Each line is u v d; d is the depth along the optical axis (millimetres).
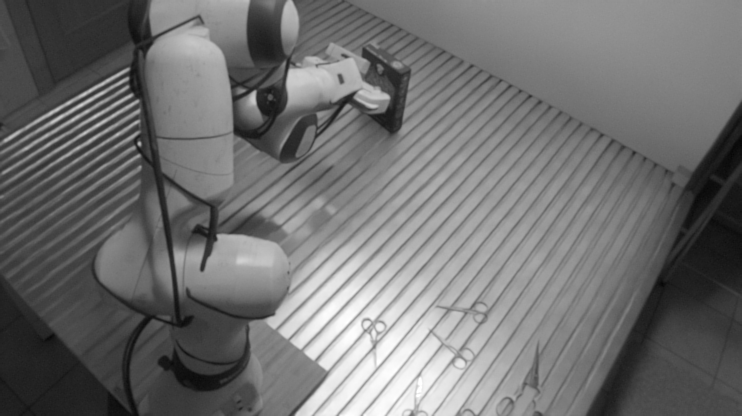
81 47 2645
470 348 1108
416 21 1742
